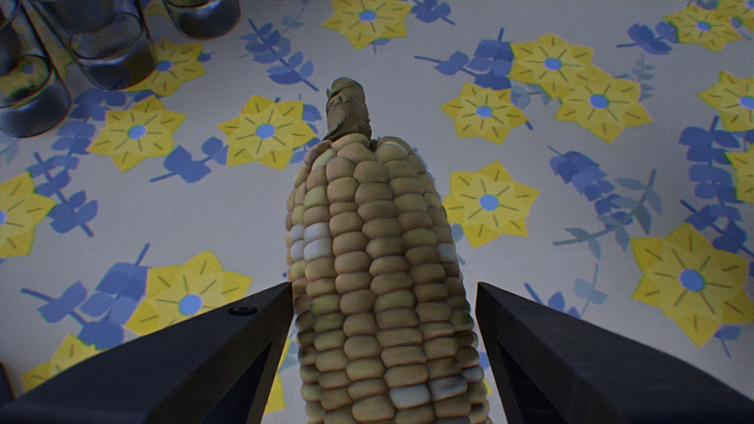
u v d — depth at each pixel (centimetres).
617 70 47.7
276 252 39.0
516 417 11.5
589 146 43.3
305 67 48.9
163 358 9.0
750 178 41.3
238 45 50.6
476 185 41.6
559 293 36.8
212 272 38.3
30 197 42.1
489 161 42.8
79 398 7.5
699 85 46.6
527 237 39.1
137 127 45.6
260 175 42.6
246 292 37.4
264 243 39.4
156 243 39.6
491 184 41.6
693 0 52.6
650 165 42.2
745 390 33.1
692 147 43.0
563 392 9.0
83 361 8.7
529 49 49.4
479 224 39.8
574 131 44.2
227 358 9.9
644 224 39.5
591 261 38.0
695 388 7.8
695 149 42.9
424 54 49.3
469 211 40.4
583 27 50.8
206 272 38.3
